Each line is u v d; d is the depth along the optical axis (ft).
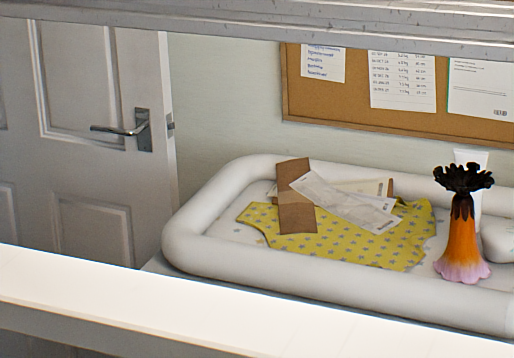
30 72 7.681
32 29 7.578
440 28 2.617
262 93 7.420
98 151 7.601
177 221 6.329
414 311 5.493
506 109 6.633
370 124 7.078
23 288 1.273
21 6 3.104
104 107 7.467
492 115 6.685
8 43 7.698
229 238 6.377
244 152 7.632
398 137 7.067
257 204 6.771
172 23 2.904
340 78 7.070
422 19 2.598
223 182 6.863
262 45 7.305
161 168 7.377
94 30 7.306
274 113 7.426
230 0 2.807
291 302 1.218
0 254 1.359
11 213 8.233
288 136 7.433
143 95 7.262
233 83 7.498
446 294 5.442
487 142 6.743
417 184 6.739
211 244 6.039
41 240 8.136
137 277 1.287
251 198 6.900
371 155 7.195
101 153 7.593
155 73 7.159
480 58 2.566
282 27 2.767
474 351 1.109
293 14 2.741
